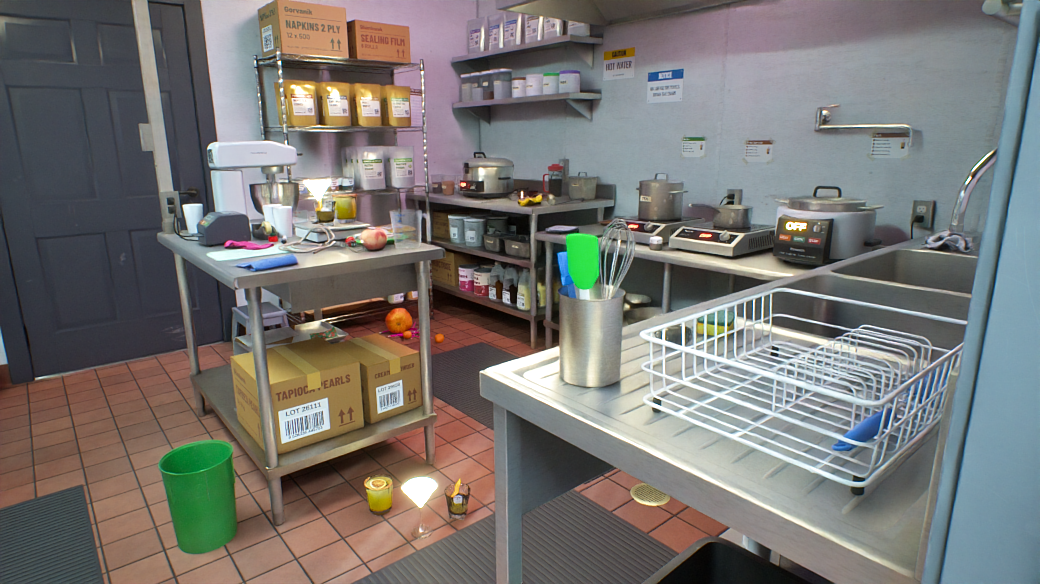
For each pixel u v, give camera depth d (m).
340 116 3.809
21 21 3.091
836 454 0.724
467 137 4.932
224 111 3.755
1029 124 0.383
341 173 4.306
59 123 3.258
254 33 3.786
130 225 3.548
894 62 2.628
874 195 2.771
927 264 2.089
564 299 0.975
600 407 0.914
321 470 2.422
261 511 2.157
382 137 4.458
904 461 0.751
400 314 4.056
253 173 3.928
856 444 0.646
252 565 1.881
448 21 4.636
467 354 3.707
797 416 0.877
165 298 3.736
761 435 0.822
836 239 2.394
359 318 4.501
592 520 2.077
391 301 4.283
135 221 3.561
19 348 3.303
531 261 3.671
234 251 2.208
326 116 3.782
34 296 3.319
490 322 4.366
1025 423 0.408
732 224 2.856
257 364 1.933
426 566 1.861
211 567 1.874
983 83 2.401
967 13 2.406
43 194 3.268
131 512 2.158
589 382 0.980
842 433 0.825
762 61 3.078
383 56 3.919
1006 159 0.399
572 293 1.027
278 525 2.077
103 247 3.489
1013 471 0.418
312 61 3.871
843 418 0.869
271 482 2.032
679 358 1.113
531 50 4.302
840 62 2.795
